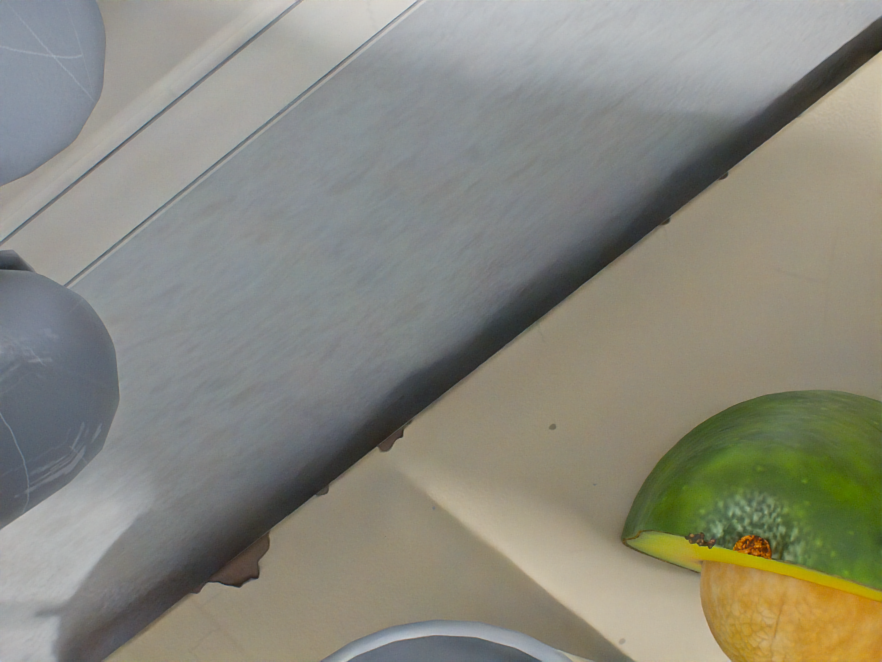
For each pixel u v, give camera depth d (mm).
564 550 509
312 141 408
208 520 531
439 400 524
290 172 413
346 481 526
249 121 341
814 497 391
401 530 520
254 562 528
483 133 448
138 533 512
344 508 525
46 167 323
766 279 508
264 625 525
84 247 342
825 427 411
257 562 528
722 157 537
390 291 485
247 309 450
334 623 520
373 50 394
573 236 522
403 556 519
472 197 470
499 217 487
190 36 320
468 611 513
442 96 424
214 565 558
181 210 400
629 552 506
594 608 505
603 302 517
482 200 474
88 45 180
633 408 511
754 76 508
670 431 508
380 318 494
